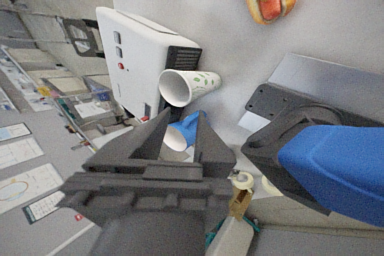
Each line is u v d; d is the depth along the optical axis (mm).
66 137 2815
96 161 66
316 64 169
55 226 1833
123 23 226
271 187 286
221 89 290
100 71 2569
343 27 151
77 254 1708
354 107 169
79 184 61
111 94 1421
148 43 213
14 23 4191
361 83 155
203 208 64
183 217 67
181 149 318
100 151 72
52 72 3532
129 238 56
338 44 160
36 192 2033
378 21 136
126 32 231
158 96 284
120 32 241
